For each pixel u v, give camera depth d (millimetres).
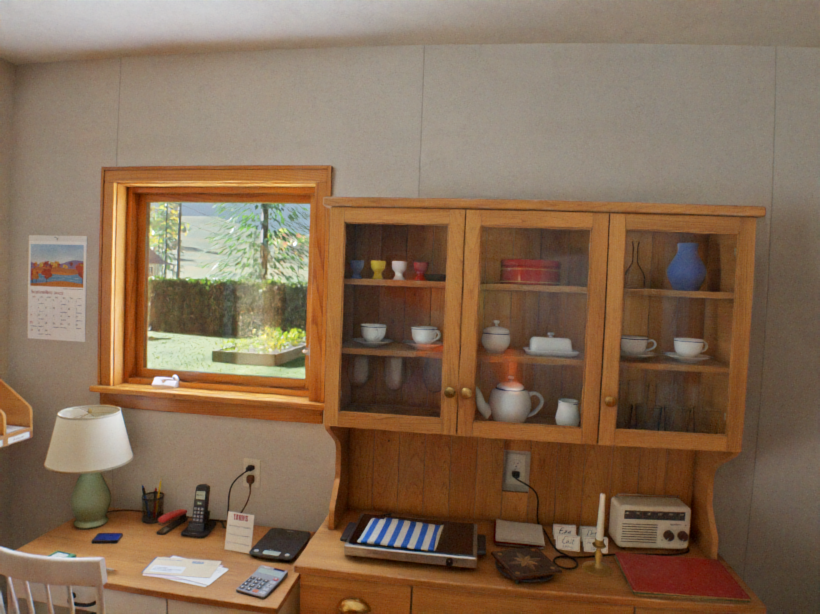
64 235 2126
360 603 1525
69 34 1863
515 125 1875
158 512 2007
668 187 1814
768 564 1811
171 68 2039
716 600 1405
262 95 1994
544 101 1859
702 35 1718
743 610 1384
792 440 1787
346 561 1583
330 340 1665
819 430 1774
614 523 1734
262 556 1780
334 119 1960
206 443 2073
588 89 1838
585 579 1519
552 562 1561
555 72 1851
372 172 1949
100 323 2096
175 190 2119
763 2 1489
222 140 2021
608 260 1547
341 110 1956
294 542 1871
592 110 1839
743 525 1818
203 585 1599
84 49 1992
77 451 1828
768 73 1755
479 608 1491
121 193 2109
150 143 2061
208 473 2077
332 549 1653
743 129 1774
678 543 1695
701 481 1739
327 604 1550
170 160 2052
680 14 1596
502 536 1741
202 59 2021
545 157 1866
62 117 2110
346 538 1655
